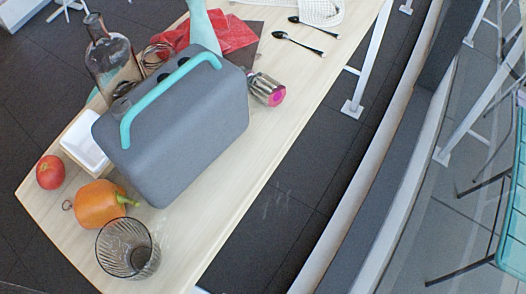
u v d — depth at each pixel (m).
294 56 0.678
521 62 1.961
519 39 1.904
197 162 0.491
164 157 0.411
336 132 1.827
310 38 0.708
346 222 1.106
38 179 0.476
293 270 1.448
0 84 2.116
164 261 0.466
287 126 0.588
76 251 0.467
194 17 0.492
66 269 1.411
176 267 0.462
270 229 1.550
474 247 1.456
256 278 1.430
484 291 1.324
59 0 2.634
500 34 2.407
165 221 0.499
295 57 0.677
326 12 0.749
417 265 1.435
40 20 2.545
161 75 0.452
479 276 1.371
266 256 1.483
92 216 0.437
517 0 2.839
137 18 2.396
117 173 0.541
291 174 1.698
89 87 2.028
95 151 0.537
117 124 0.412
